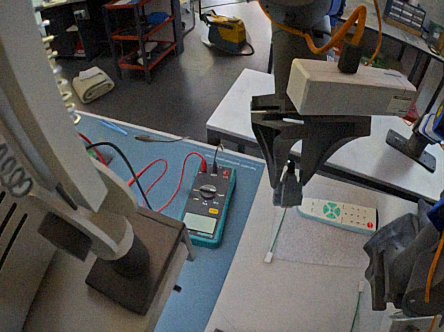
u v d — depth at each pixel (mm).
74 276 136
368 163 613
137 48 2535
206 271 442
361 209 496
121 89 2309
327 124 230
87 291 131
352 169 601
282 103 187
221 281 430
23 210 108
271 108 261
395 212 512
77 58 2791
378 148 648
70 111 67
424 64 1718
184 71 2480
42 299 121
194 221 466
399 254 286
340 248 464
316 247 469
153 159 607
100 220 109
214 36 2747
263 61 2625
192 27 3128
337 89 129
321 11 149
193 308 396
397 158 625
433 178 578
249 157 616
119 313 124
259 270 446
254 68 2524
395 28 1477
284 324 377
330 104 136
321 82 125
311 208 510
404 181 574
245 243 481
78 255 75
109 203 102
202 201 494
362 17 107
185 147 632
